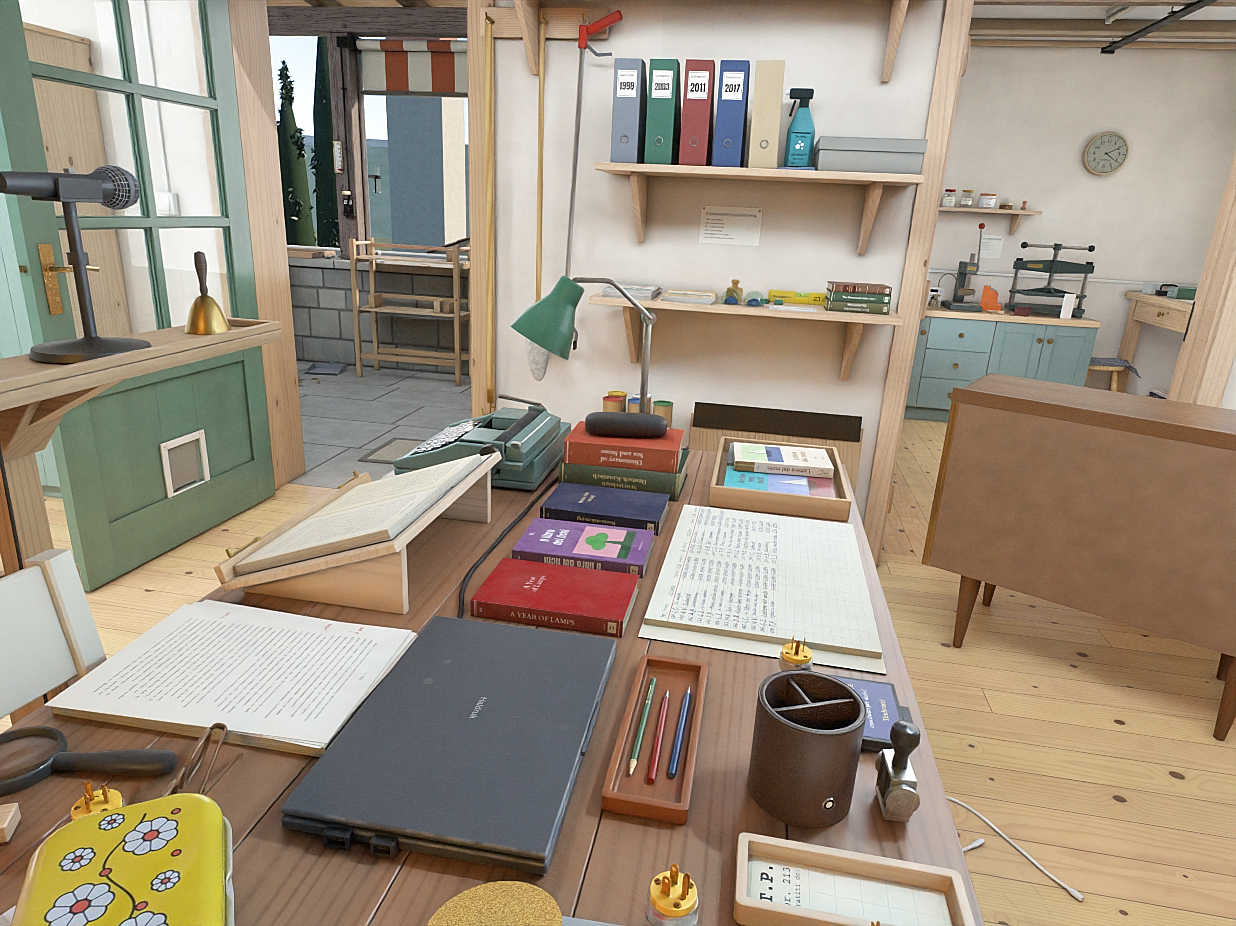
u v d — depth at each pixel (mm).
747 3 2467
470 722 753
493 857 614
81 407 2368
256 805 670
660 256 2753
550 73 2639
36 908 464
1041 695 2188
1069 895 1533
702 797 704
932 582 2848
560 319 1502
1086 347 4830
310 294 5898
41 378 809
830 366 2757
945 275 5355
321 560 952
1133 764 1922
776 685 724
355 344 5570
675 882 558
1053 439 2087
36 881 482
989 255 5265
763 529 1286
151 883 484
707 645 949
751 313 2461
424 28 5262
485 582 1033
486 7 2596
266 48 3064
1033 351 4894
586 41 2524
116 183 941
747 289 2731
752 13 2472
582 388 2955
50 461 3105
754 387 2830
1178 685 2271
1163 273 5104
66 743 716
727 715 822
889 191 2552
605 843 648
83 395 981
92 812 602
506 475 1422
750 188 2630
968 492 2255
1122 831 1704
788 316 2442
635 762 728
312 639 899
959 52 2384
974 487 2241
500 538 1215
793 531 1284
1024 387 2358
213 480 2968
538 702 788
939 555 2349
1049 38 4778
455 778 679
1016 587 2230
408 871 611
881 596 1100
